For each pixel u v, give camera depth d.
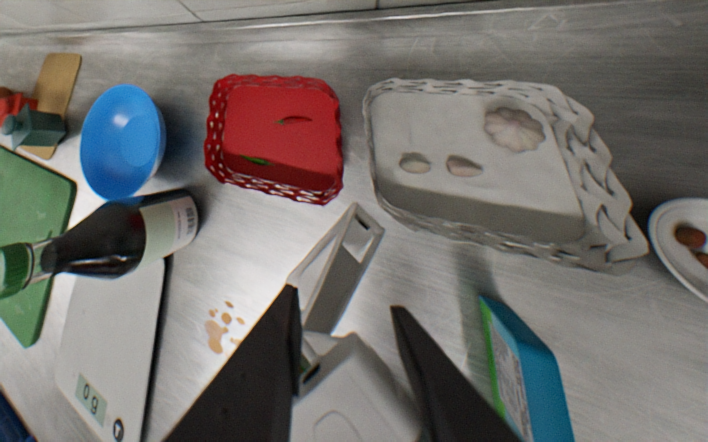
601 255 0.177
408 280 0.242
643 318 0.171
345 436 0.068
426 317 0.226
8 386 0.395
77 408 0.319
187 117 0.452
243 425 0.054
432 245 0.245
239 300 0.303
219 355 0.288
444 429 0.055
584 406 0.168
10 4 0.537
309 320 0.123
